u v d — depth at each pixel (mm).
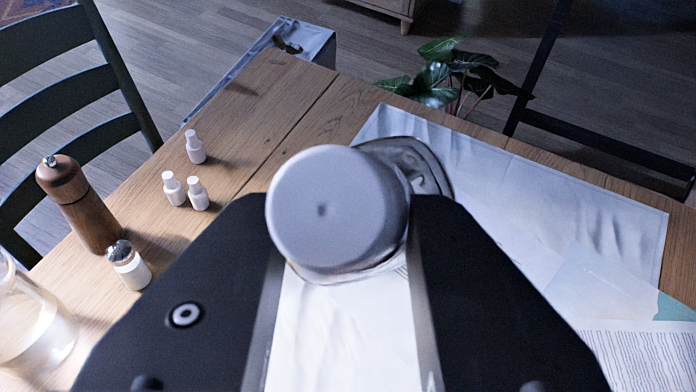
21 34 795
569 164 815
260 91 894
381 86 1624
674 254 717
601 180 797
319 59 1543
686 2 2522
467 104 1994
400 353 612
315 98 889
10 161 1725
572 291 673
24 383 575
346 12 2353
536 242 719
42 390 571
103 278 659
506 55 2198
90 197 605
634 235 733
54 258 675
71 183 565
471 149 826
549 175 798
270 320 129
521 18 2379
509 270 122
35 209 1608
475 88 1551
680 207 770
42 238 1544
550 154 827
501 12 2403
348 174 117
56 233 1557
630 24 2383
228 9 2331
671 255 715
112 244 593
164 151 799
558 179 794
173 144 809
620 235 732
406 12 2129
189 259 125
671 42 2306
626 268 699
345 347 614
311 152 118
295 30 1620
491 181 786
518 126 1928
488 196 767
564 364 100
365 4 2198
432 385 104
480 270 122
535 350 103
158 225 713
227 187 759
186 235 705
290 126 844
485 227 731
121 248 590
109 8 2299
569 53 2225
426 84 1394
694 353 624
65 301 638
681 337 634
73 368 587
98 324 621
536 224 739
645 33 2342
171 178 691
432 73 1381
